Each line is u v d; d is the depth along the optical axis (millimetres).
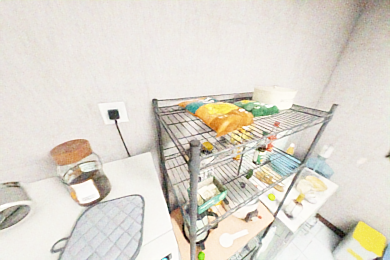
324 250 1333
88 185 292
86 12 353
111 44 405
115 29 395
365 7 1022
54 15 330
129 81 470
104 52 405
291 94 520
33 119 391
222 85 682
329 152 1236
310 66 1024
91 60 398
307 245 1368
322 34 923
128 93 485
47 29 334
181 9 455
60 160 250
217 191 468
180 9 454
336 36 1024
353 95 1165
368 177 1179
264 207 930
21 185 304
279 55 797
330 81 1280
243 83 749
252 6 578
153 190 359
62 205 315
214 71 623
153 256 235
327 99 1325
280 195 1023
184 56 527
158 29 447
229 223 829
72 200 327
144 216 296
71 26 351
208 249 707
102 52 403
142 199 324
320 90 1305
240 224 825
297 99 1149
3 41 310
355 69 1126
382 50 992
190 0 457
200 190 461
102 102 457
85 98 430
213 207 847
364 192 1220
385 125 1045
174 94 574
